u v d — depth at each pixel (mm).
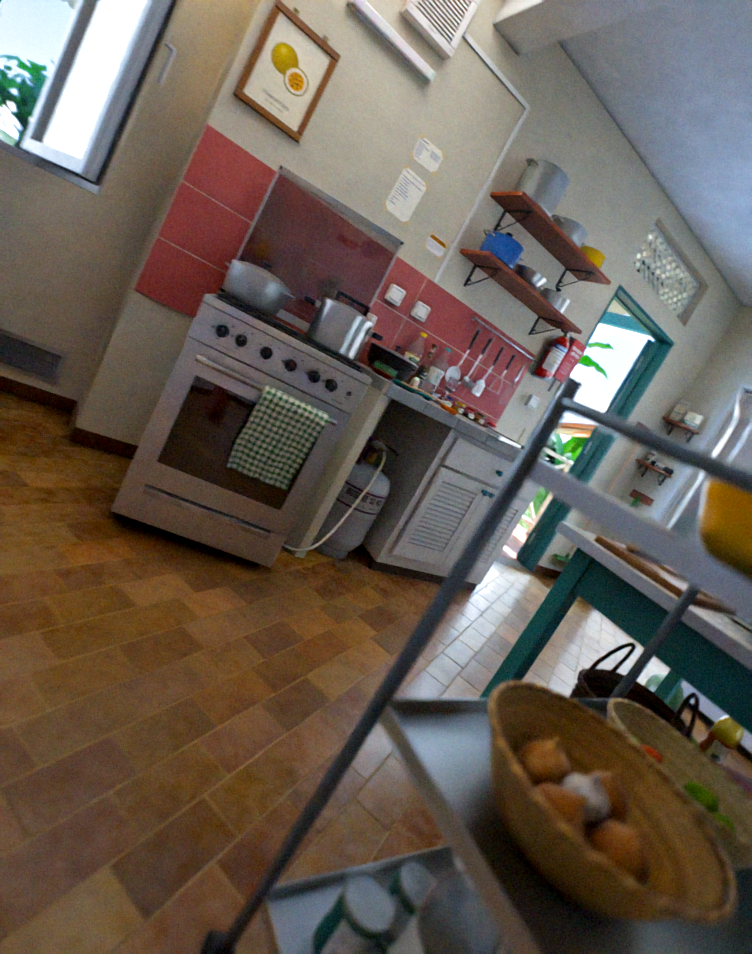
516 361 3052
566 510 3977
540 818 478
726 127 2312
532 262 2819
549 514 4086
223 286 2022
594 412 509
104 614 1289
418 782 543
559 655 2636
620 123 2673
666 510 3968
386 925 634
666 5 1891
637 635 1102
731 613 1242
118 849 807
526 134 2480
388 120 2156
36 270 2083
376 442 2348
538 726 689
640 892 421
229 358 1605
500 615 2761
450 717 692
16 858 726
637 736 859
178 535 1847
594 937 465
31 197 1977
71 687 1042
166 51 1981
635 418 3873
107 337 2199
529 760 607
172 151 2132
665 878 541
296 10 1839
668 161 2763
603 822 548
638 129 2644
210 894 813
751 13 1750
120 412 2145
